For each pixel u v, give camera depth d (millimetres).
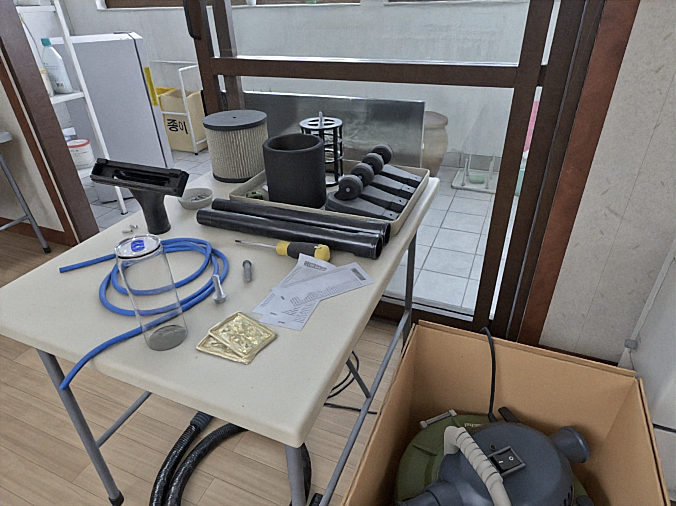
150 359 582
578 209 1081
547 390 839
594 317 1210
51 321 657
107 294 712
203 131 3284
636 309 1151
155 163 2532
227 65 1300
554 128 1067
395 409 812
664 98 901
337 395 1282
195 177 2837
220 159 1086
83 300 700
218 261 789
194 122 3169
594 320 1215
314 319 642
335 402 1260
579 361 786
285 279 730
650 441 651
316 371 554
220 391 531
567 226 1107
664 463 914
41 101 1764
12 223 1880
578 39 940
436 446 836
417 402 1005
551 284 1205
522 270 1281
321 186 936
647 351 936
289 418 495
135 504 1025
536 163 1125
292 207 904
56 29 3411
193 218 943
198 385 540
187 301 680
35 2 1810
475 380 900
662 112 914
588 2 881
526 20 951
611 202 1043
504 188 1157
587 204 1067
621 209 1042
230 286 720
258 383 540
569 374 800
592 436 852
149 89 2339
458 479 703
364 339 1482
